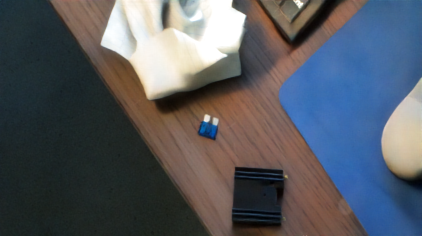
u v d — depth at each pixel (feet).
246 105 3.668
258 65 3.693
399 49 3.700
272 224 3.590
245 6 3.729
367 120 3.655
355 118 3.655
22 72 6.169
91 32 3.700
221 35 3.578
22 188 6.053
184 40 3.539
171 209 6.052
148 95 3.576
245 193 3.589
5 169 6.070
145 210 6.047
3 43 6.196
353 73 3.682
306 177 3.630
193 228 6.036
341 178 3.619
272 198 3.589
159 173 6.085
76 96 6.151
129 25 3.630
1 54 6.185
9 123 6.116
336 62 3.687
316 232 3.599
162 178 6.081
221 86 3.678
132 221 6.035
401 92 3.674
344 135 3.644
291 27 3.679
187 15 3.670
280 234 3.595
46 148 6.096
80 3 3.718
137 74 3.678
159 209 6.050
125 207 6.048
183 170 3.625
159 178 6.080
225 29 3.585
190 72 3.595
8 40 6.200
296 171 3.633
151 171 6.086
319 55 3.690
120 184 6.070
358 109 3.661
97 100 6.150
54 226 6.020
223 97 3.671
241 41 3.687
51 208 6.037
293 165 3.636
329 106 3.660
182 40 3.539
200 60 3.558
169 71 3.586
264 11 3.727
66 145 6.101
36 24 6.220
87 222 6.028
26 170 6.071
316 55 3.690
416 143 3.520
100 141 6.109
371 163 3.630
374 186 3.616
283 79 3.687
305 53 3.704
